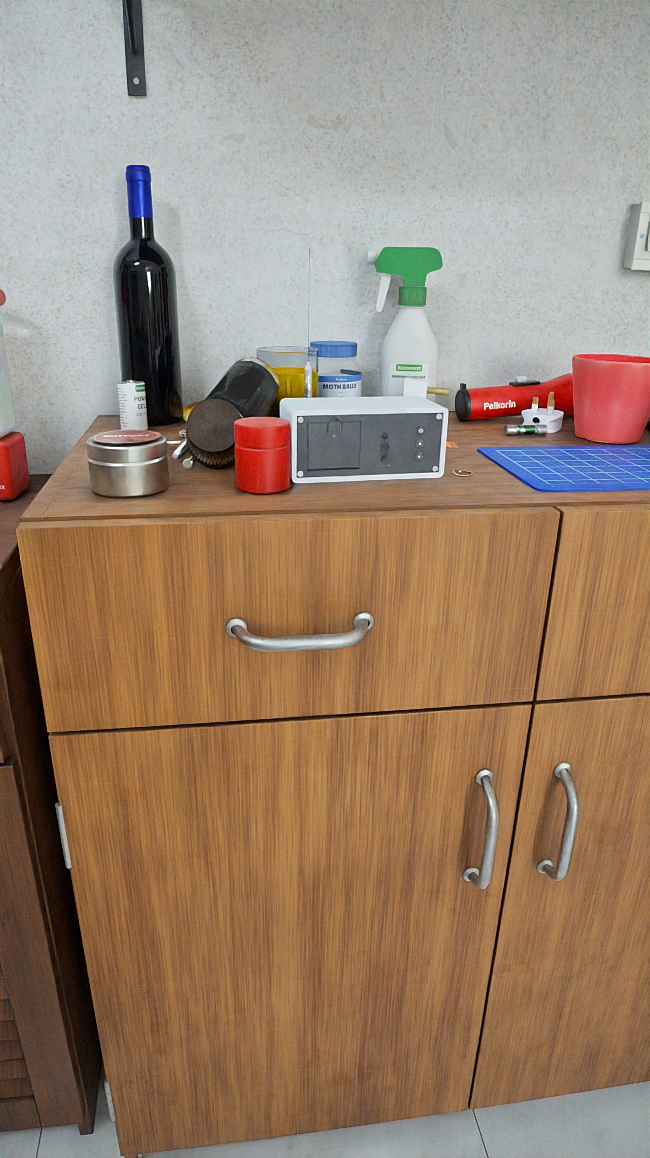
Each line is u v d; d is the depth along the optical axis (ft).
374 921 2.565
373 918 2.558
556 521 2.058
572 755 2.396
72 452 2.597
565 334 3.420
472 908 2.608
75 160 2.879
